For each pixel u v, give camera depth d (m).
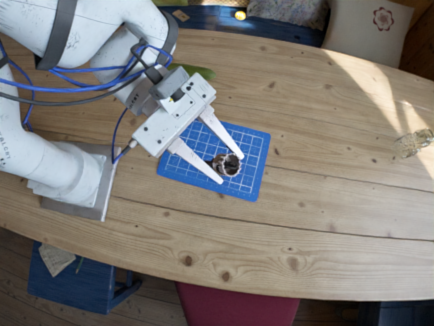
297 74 0.603
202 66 0.610
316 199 0.490
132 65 0.248
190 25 1.073
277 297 0.648
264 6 1.031
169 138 0.290
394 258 0.439
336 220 0.473
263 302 0.642
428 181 0.499
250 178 0.504
